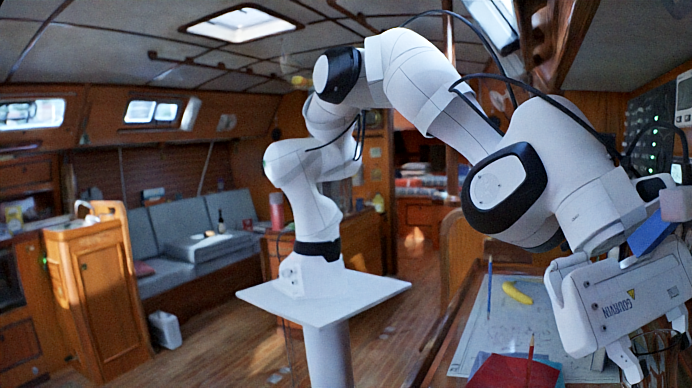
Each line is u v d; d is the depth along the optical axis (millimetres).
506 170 414
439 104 538
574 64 788
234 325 2736
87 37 1416
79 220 2118
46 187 2085
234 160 4343
